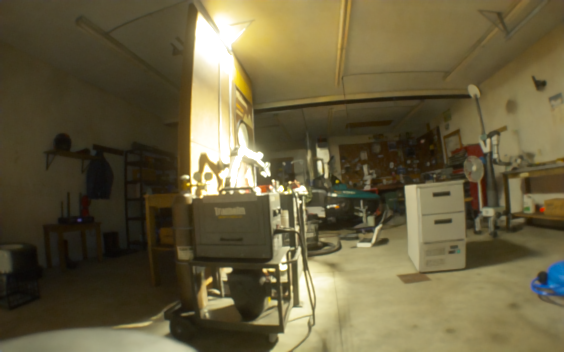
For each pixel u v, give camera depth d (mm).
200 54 1984
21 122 1972
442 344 883
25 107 2015
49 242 2224
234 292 1224
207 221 1259
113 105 3601
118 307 1476
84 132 2989
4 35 1525
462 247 1770
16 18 1406
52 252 2270
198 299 1202
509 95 3021
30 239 1995
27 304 1189
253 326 1112
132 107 4098
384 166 7737
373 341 1054
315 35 2664
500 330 821
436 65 3261
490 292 1231
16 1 1231
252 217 1219
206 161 2031
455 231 1795
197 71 1927
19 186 1935
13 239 1775
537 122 2478
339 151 8054
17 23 1469
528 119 2663
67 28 1829
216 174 2218
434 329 1029
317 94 4494
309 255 3029
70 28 1845
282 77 3741
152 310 1502
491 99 3534
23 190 1984
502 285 1264
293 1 2079
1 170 1718
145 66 2869
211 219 1256
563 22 1611
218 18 2245
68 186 2665
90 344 257
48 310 1196
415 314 1240
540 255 1513
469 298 1247
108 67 2764
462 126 4714
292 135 7618
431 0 1915
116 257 3014
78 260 2655
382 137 7861
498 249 2022
